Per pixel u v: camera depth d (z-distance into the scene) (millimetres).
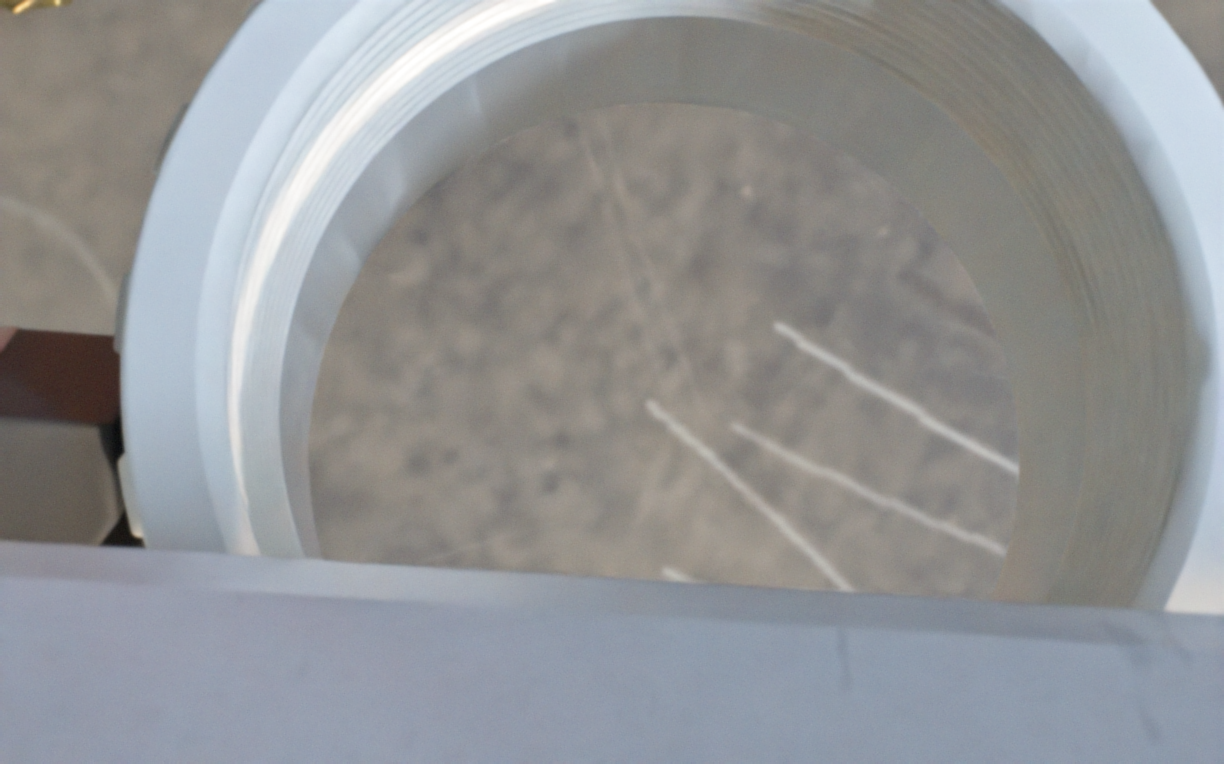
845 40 165
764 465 403
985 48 151
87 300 404
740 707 95
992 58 151
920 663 99
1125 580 143
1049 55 142
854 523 404
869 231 396
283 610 100
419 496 407
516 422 404
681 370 401
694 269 398
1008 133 160
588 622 101
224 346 138
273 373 161
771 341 400
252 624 99
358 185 177
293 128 139
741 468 403
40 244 403
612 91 198
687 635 100
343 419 406
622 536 406
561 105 199
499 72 179
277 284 155
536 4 158
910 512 403
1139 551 143
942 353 398
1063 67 142
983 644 100
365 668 96
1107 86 139
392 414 405
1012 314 193
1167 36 139
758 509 404
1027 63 146
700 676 97
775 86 192
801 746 93
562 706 94
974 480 402
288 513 162
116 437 141
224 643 98
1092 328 161
